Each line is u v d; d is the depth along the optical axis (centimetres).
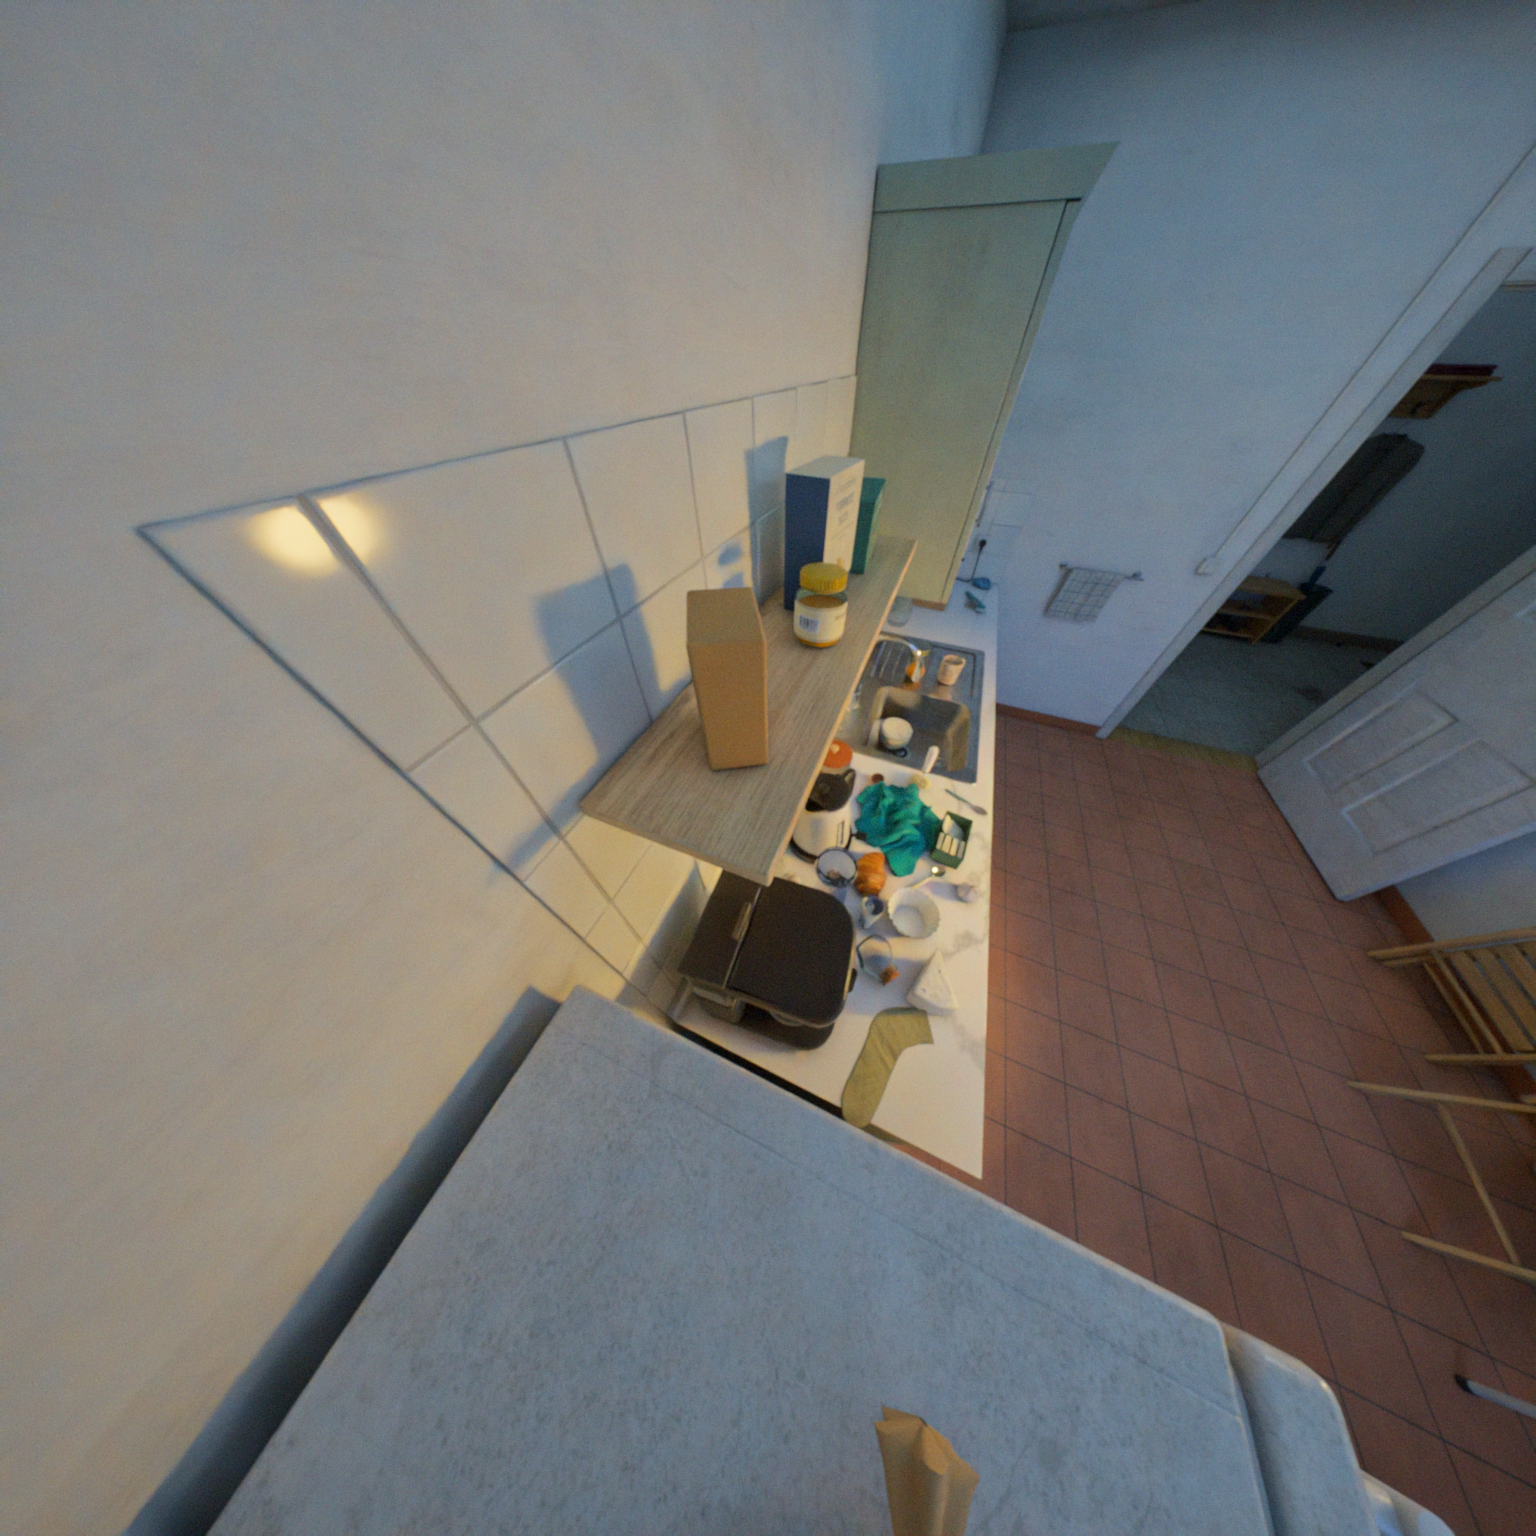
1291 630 347.9
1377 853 181.9
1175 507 182.4
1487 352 243.2
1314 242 129.2
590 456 29.0
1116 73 122.8
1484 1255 117.2
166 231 12.9
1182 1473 22.7
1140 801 232.3
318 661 18.6
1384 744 189.2
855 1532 21.5
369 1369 24.7
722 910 64.6
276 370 15.6
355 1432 23.3
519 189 21.2
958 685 162.3
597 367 28.2
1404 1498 24.4
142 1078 17.5
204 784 16.8
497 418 23.2
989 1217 29.2
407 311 18.6
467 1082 35.4
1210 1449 23.2
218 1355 23.2
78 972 15.2
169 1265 20.0
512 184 20.9
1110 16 117.7
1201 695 302.9
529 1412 23.8
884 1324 26.0
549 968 41.7
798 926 63.0
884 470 89.0
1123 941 177.8
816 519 52.1
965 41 87.5
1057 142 133.8
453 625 23.6
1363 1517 22.0
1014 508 203.9
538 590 28.1
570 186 23.4
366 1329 25.7
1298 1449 23.4
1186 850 210.1
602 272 26.6
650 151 27.4
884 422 83.3
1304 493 164.4
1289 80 114.7
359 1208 28.9
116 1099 17.0
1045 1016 157.8
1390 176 118.4
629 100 25.2
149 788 15.6
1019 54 126.3
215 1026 19.2
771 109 37.2
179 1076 18.5
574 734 35.1
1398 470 281.0
